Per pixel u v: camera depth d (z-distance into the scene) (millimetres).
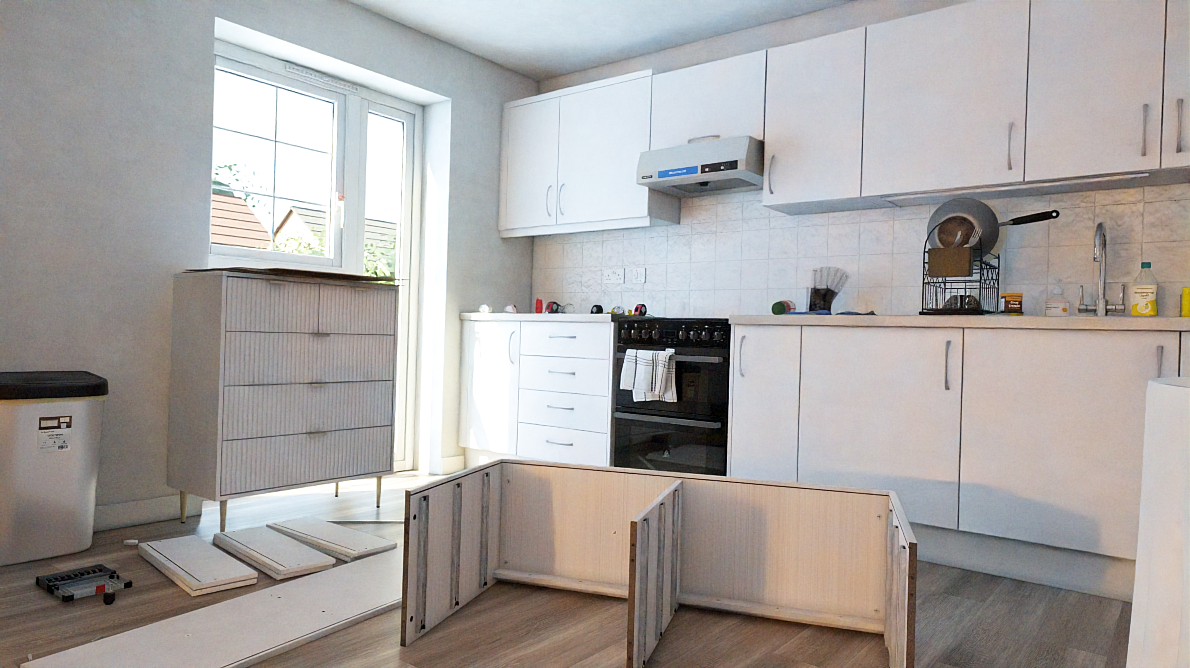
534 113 4360
